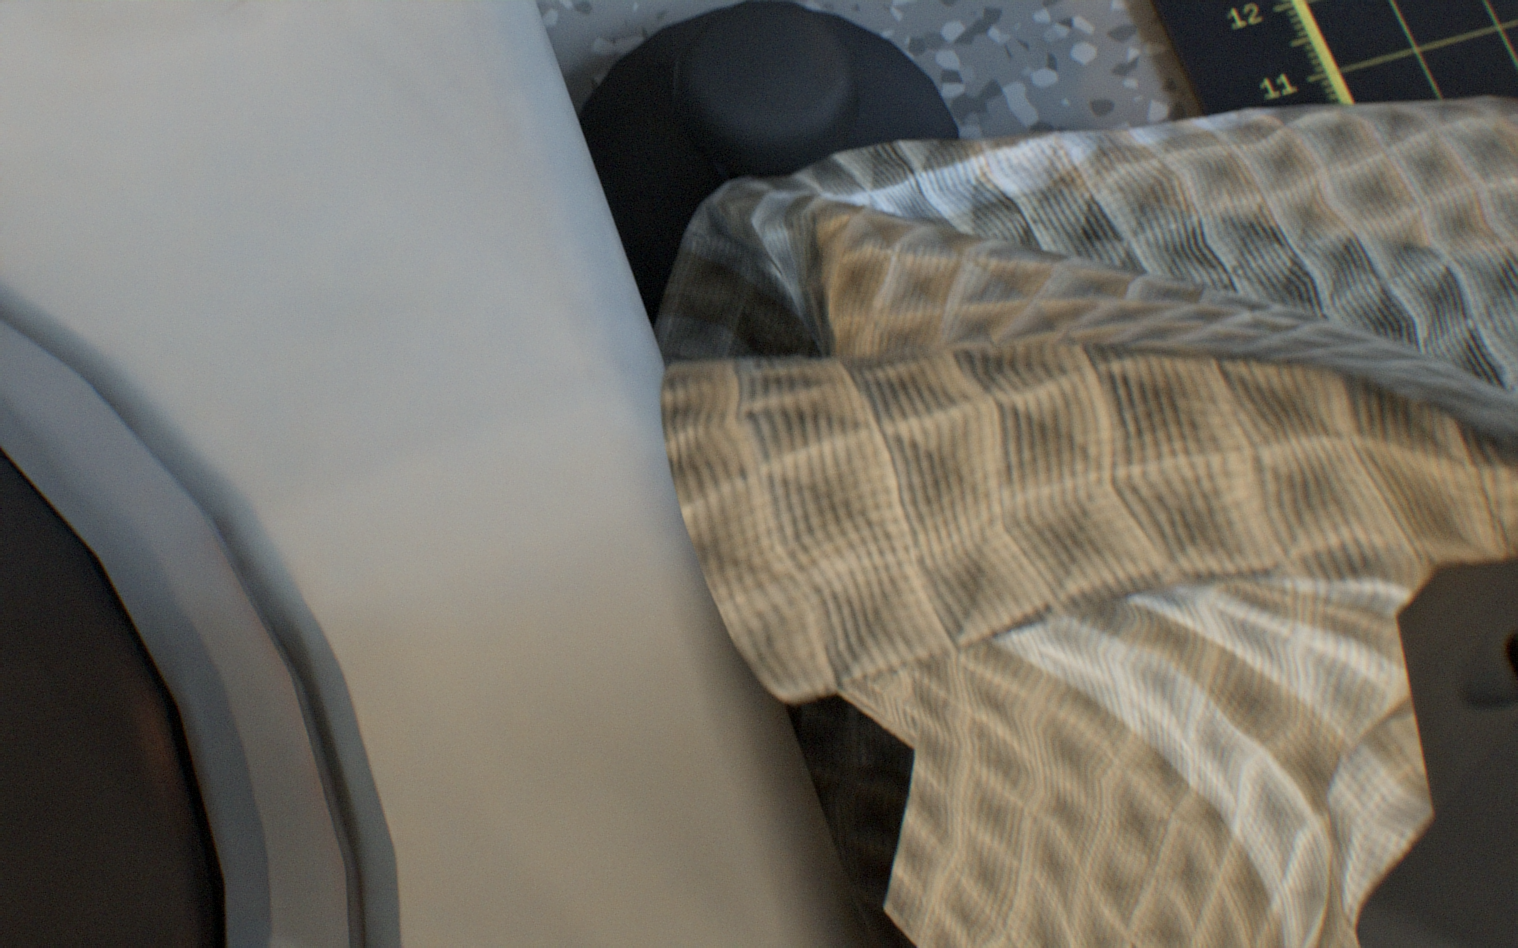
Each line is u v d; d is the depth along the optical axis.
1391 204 0.399
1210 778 0.263
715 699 0.326
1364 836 0.235
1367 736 0.234
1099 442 0.227
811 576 0.232
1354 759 0.235
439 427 0.340
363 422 0.341
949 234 0.368
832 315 0.368
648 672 0.327
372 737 0.325
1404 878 0.169
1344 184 0.399
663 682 0.327
